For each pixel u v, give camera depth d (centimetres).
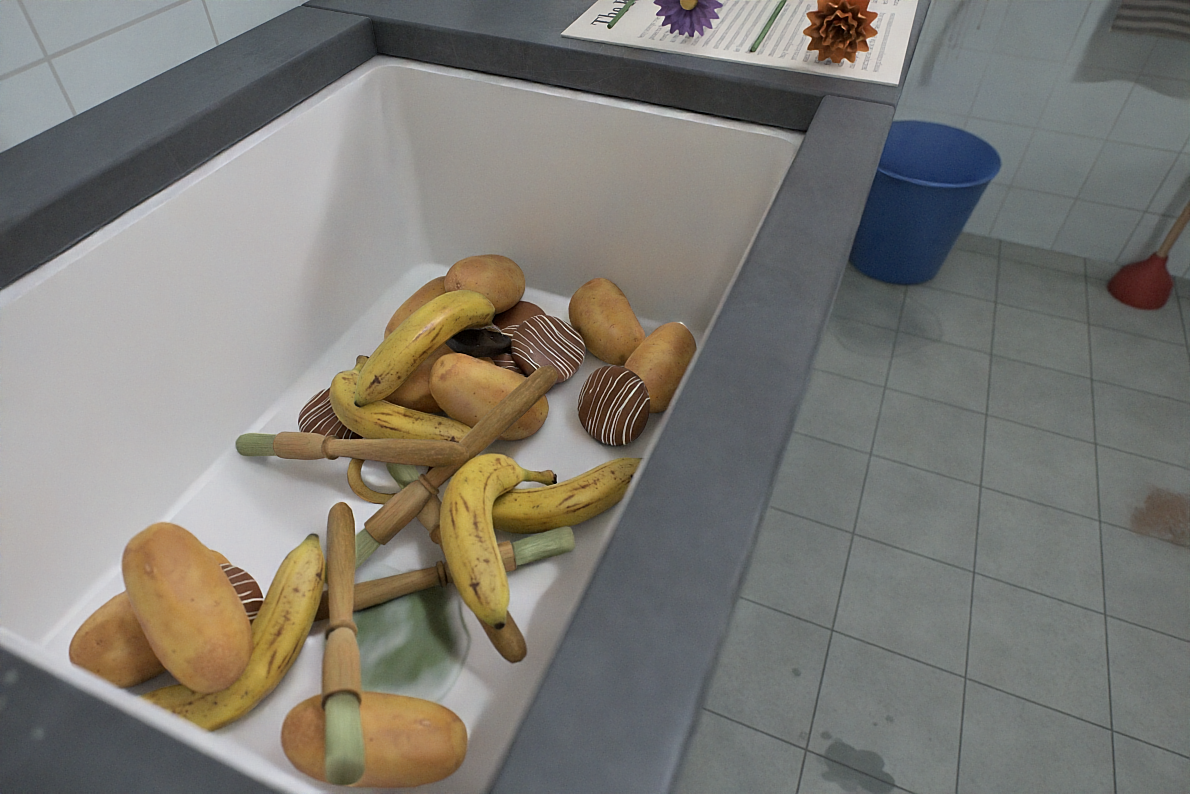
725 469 32.8
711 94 63.4
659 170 68.8
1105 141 175.2
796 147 61.2
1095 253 192.2
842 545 132.0
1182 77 161.8
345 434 67.3
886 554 130.8
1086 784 104.7
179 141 55.8
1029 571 128.5
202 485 65.0
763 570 128.4
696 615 27.9
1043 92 173.6
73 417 52.7
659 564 29.5
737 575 29.2
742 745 108.2
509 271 74.5
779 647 118.7
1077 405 156.3
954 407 155.7
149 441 59.3
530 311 78.8
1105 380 161.6
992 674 115.7
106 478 56.5
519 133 72.0
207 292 60.7
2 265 46.7
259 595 53.6
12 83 52.2
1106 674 115.8
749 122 64.2
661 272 75.9
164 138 54.6
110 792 23.6
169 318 58.0
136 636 49.9
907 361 165.5
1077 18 162.2
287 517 62.7
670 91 64.7
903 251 176.8
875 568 128.8
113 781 23.8
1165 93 164.8
